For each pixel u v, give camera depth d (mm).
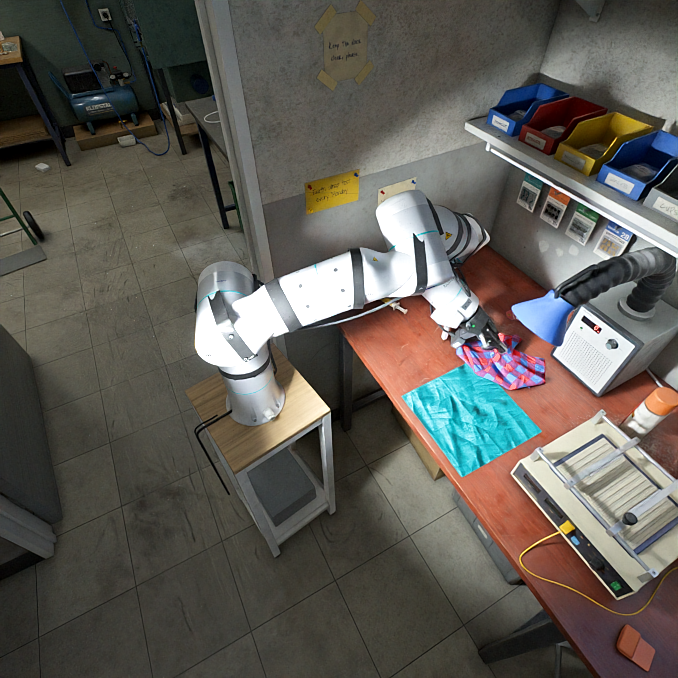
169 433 1966
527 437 1065
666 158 930
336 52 882
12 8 3419
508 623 1451
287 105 908
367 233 1274
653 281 945
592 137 1014
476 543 1623
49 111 3908
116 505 1748
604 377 1090
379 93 990
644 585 845
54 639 1447
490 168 1339
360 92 966
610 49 997
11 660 1411
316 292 754
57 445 1937
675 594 833
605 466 883
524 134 1048
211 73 855
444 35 970
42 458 1797
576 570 865
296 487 1528
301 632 1446
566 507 868
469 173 1310
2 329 2072
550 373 1196
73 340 2369
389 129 1068
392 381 1189
